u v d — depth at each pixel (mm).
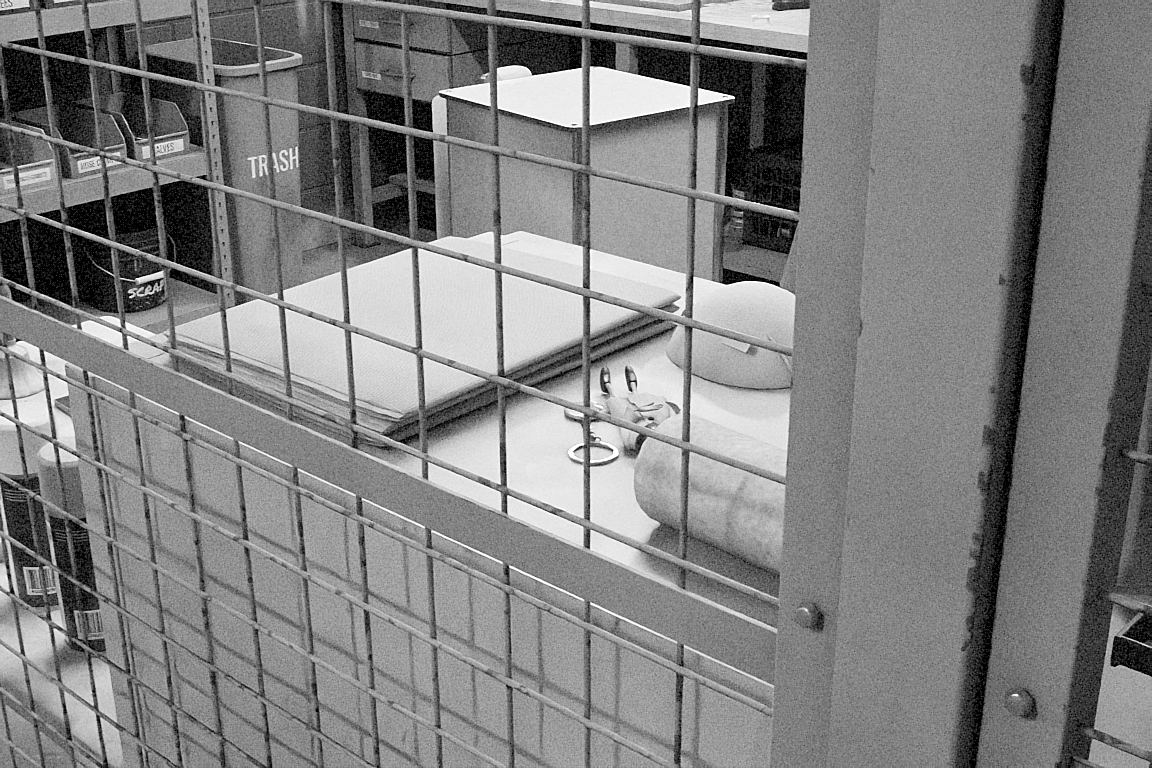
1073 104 427
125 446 1031
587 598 646
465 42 4552
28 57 4115
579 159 2847
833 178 489
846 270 496
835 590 539
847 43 471
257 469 801
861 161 480
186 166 4050
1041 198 447
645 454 800
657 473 792
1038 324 454
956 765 513
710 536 777
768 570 763
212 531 983
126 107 4242
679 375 1026
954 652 497
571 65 5184
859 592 517
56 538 1355
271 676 986
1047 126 438
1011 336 456
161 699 960
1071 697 486
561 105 2989
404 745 901
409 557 841
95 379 1032
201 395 813
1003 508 485
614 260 1283
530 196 2989
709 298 1045
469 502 681
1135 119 416
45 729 1339
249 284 4303
